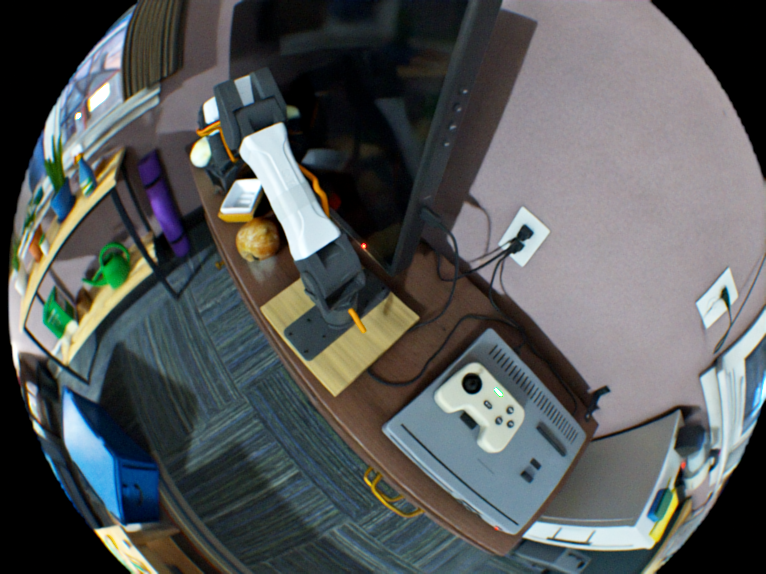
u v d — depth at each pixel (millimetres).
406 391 462
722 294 144
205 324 983
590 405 485
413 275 588
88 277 668
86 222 523
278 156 324
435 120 257
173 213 929
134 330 855
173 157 832
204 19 341
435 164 316
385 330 498
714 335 178
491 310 576
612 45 129
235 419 822
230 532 534
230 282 1106
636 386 397
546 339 586
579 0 93
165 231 942
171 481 566
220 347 951
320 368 443
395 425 372
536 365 524
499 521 294
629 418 431
